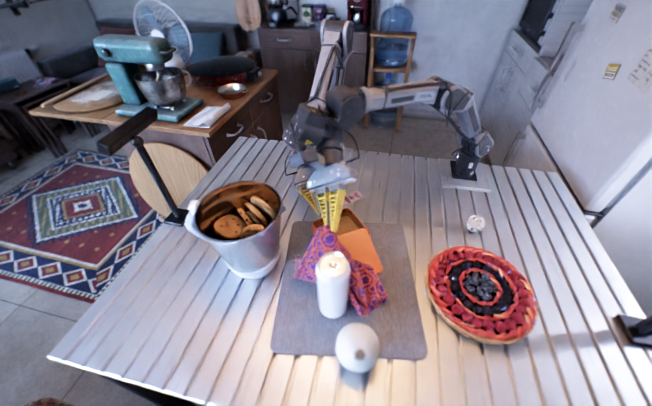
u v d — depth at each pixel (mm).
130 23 2801
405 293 650
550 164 1197
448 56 2541
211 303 650
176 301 645
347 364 498
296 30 2318
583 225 803
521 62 2009
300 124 548
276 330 591
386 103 597
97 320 620
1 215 1959
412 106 2924
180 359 564
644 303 1182
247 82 1634
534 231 788
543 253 734
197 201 597
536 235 778
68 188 2167
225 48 2744
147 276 694
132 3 2896
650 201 878
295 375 534
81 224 1889
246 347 571
